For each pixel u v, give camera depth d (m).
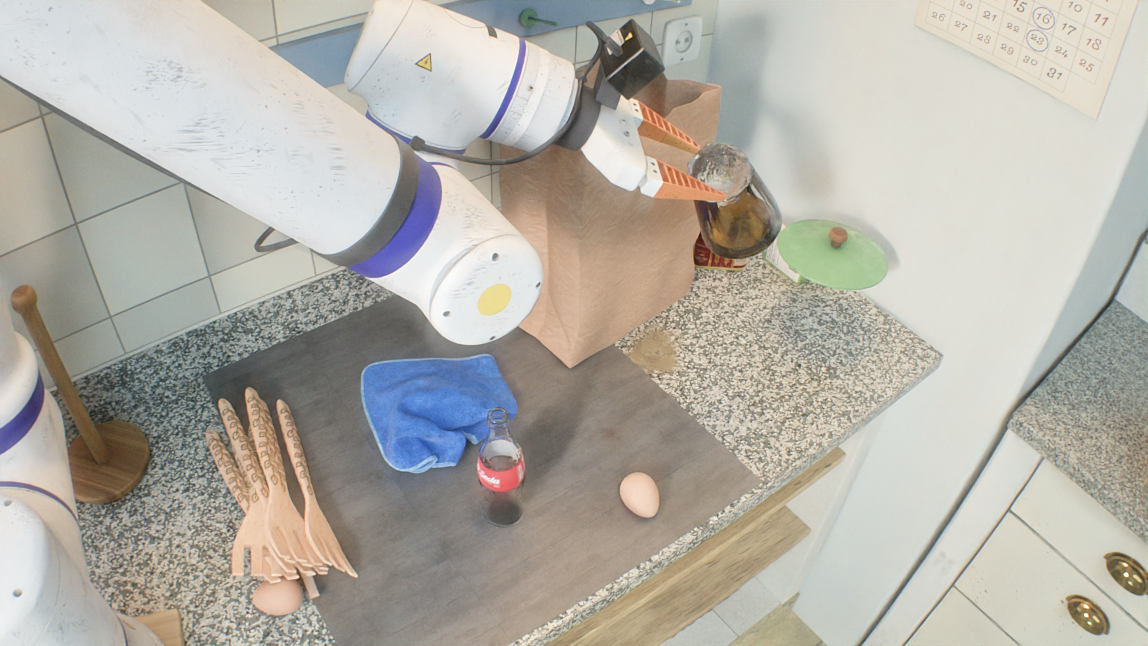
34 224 0.770
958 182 1.038
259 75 0.422
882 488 1.395
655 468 0.975
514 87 0.662
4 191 0.723
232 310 1.029
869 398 1.084
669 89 1.040
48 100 0.356
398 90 0.644
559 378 1.084
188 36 0.378
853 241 1.104
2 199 0.725
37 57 0.322
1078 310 1.090
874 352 1.158
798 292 1.257
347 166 0.482
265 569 0.773
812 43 1.157
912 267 1.167
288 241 0.581
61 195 0.777
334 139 0.471
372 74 0.628
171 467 0.921
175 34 0.370
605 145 0.706
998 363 1.087
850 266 1.061
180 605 0.776
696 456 0.992
